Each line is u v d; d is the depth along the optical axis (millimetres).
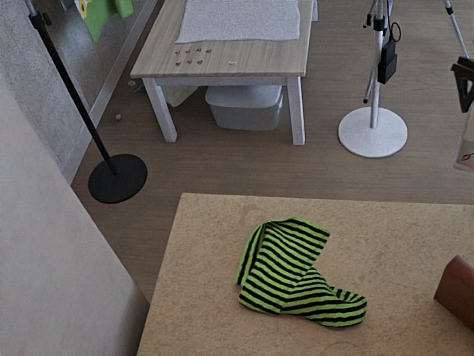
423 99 1969
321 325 665
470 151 460
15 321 478
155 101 1851
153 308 718
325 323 656
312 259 726
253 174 1856
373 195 1718
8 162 466
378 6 1462
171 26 1876
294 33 1727
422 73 2065
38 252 518
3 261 461
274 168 1859
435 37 2203
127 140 2067
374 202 777
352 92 2051
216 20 1849
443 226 730
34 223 511
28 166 498
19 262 486
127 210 1836
